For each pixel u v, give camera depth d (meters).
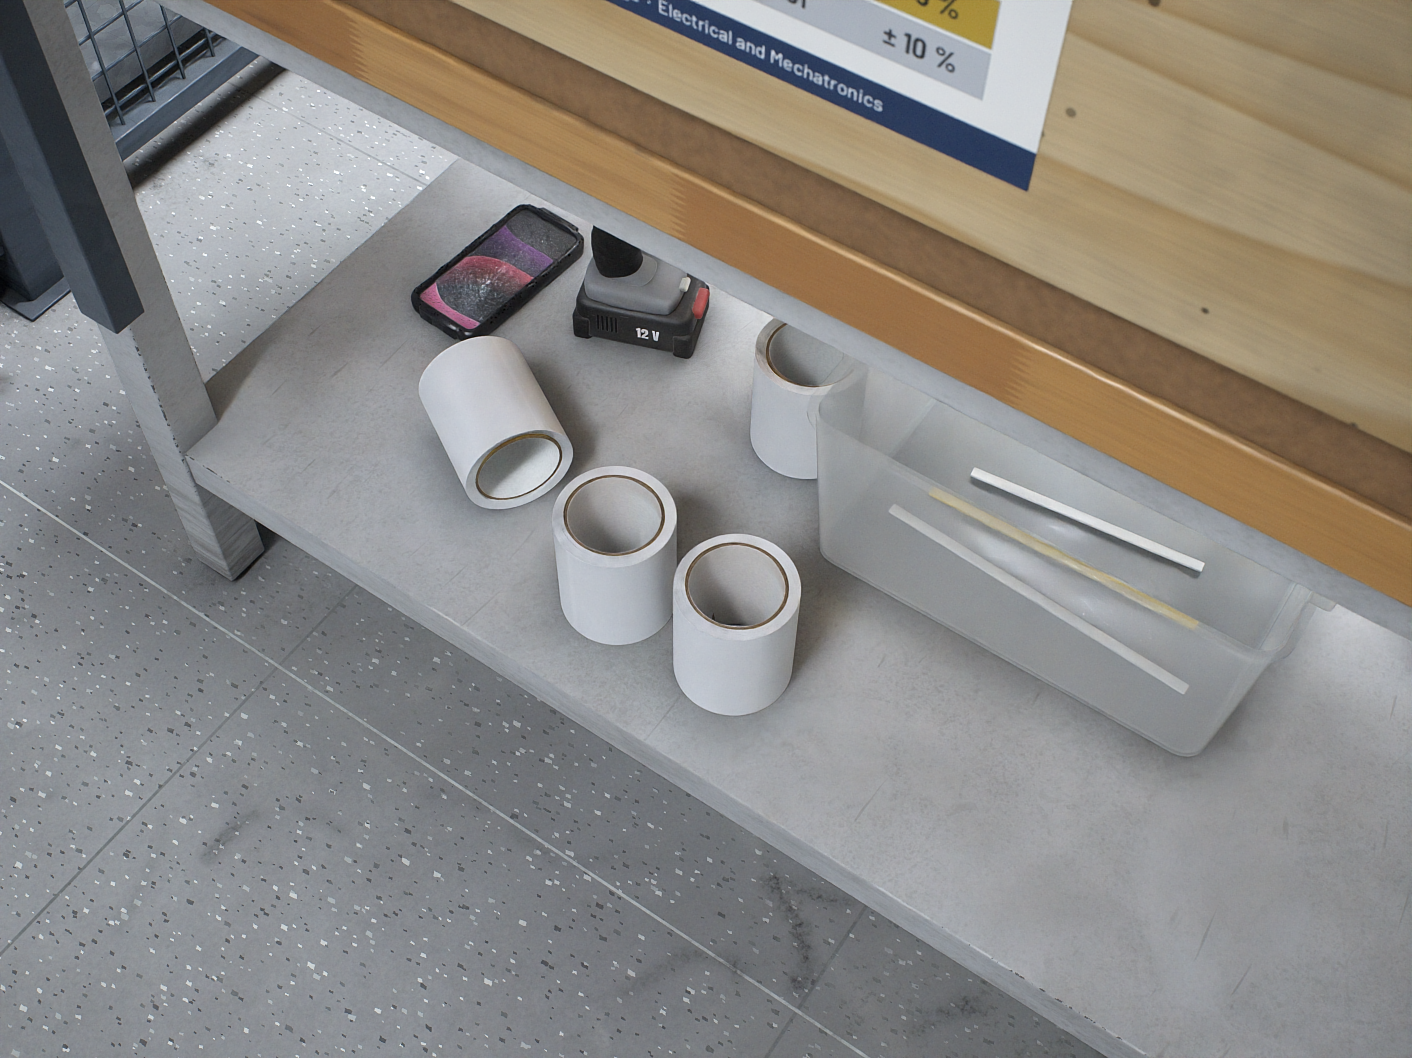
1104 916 1.266
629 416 1.544
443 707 1.613
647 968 1.464
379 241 1.671
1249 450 0.667
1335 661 1.400
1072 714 1.367
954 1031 1.435
